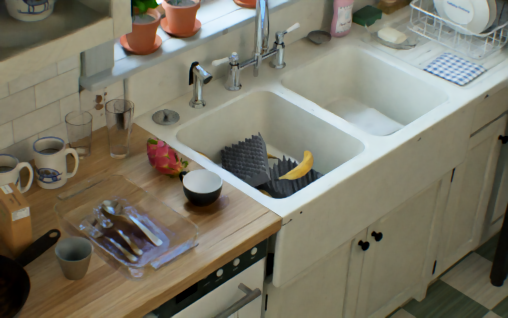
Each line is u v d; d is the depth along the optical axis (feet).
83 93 9.333
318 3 11.238
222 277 8.718
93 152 9.378
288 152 10.559
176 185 9.042
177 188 9.008
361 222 9.860
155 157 9.015
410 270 11.592
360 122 10.895
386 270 11.116
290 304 9.846
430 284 12.613
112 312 7.725
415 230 11.208
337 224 9.521
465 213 12.032
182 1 9.935
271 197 9.773
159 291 7.937
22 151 9.095
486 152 11.689
